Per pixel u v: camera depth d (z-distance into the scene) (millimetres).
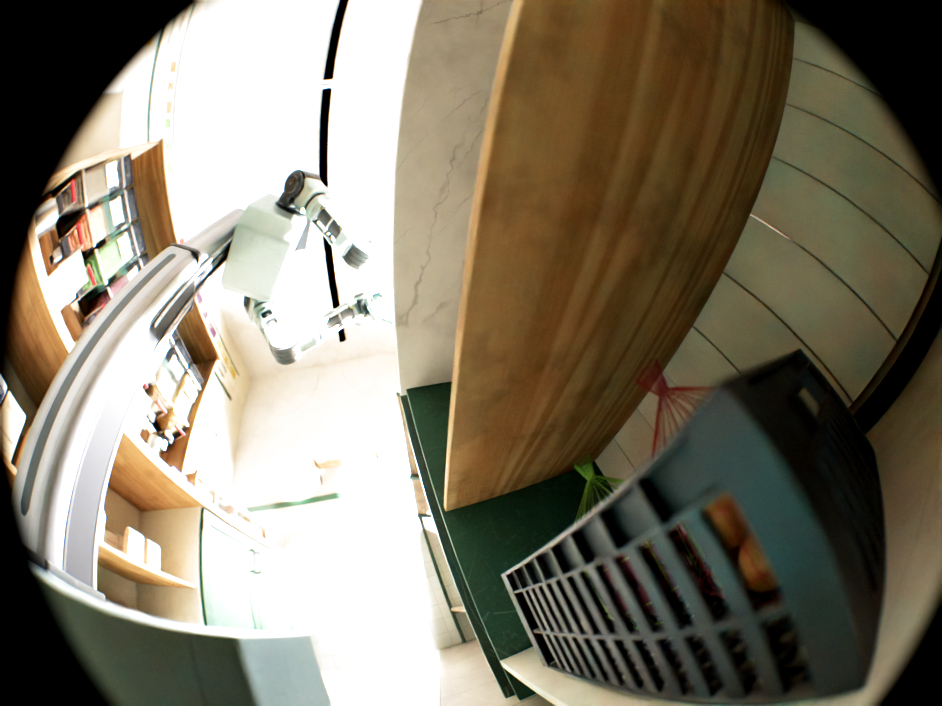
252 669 73
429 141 387
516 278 244
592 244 242
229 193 1133
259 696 61
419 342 753
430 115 345
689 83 109
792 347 266
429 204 491
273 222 529
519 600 324
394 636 1293
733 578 74
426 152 403
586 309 308
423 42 214
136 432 449
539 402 419
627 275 289
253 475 1756
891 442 79
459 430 392
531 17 67
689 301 377
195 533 660
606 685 149
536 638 288
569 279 267
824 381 155
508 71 103
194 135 584
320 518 1707
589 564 168
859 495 62
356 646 1183
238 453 1831
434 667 843
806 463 60
